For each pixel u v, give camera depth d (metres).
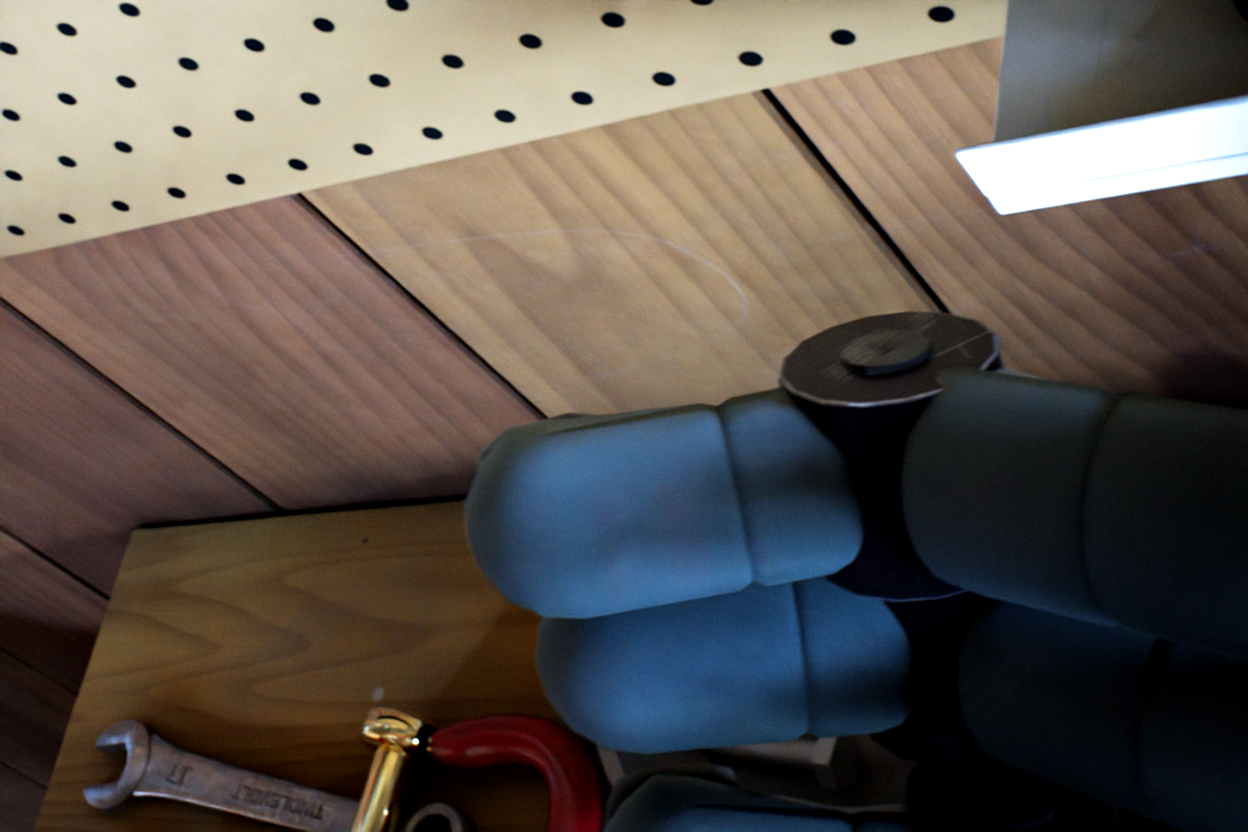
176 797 0.833
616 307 0.684
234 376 0.801
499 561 0.132
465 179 0.641
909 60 0.540
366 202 0.668
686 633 0.140
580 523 0.130
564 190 0.633
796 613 0.140
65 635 1.126
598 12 0.513
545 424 0.135
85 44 0.583
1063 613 0.122
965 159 0.369
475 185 0.643
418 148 0.585
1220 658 0.124
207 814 0.826
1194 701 0.124
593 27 0.519
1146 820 0.290
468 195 0.649
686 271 0.654
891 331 0.133
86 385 0.843
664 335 0.691
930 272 0.621
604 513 0.130
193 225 0.710
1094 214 0.576
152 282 0.753
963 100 0.549
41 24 0.580
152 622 0.912
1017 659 0.132
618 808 0.148
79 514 0.967
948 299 0.630
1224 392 0.635
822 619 0.139
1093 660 0.129
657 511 0.129
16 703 1.263
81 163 0.639
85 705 0.908
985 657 0.134
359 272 0.708
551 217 0.647
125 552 0.951
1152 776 0.126
